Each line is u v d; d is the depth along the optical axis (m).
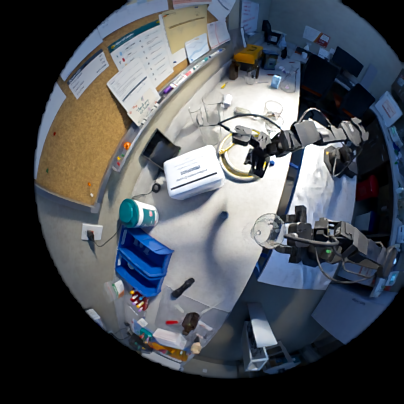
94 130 0.197
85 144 0.177
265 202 0.570
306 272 0.469
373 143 1.151
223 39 0.523
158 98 0.395
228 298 0.421
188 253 0.490
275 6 0.609
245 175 0.606
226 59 0.767
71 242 0.110
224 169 0.595
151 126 0.467
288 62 1.038
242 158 0.632
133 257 0.382
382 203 1.117
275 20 0.900
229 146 0.621
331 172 0.628
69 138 0.109
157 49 0.250
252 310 0.810
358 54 0.633
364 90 0.802
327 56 1.081
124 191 0.418
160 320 0.313
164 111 0.504
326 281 0.435
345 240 0.189
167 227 0.522
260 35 1.080
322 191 0.602
